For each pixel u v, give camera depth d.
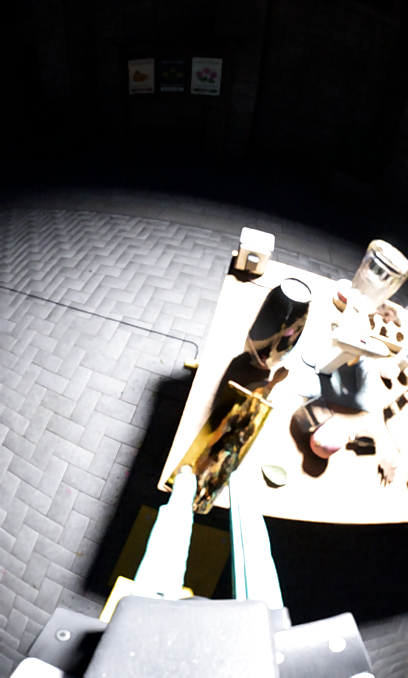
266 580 0.052
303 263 2.073
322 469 0.415
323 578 0.707
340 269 2.074
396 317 0.634
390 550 0.713
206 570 0.792
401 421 0.460
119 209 2.536
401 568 0.612
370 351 0.421
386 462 0.394
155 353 1.492
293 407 0.500
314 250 2.221
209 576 0.772
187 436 0.465
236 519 0.090
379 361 0.569
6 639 0.383
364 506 0.353
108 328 1.587
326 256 2.180
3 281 1.862
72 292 1.772
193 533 0.907
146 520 0.939
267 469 0.423
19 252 2.102
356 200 2.840
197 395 0.517
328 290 0.724
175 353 1.495
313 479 0.405
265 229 2.377
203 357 0.571
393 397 0.502
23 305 1.692
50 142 3.768
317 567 0.754
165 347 1.517
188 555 0.840
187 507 0.103
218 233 2.270
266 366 0.493
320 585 0.684
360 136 2.229
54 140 3.751
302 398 0.512
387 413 0.477
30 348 1.476
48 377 1.366
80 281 1.842
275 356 0.453
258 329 0.438
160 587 0.054
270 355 0.451
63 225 2.359
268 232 2.345
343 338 0.433
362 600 0.560
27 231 2.332
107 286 1.817
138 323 1.619
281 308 0.380
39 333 1.547
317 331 0.458
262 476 0.416
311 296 0.366
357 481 0.390
